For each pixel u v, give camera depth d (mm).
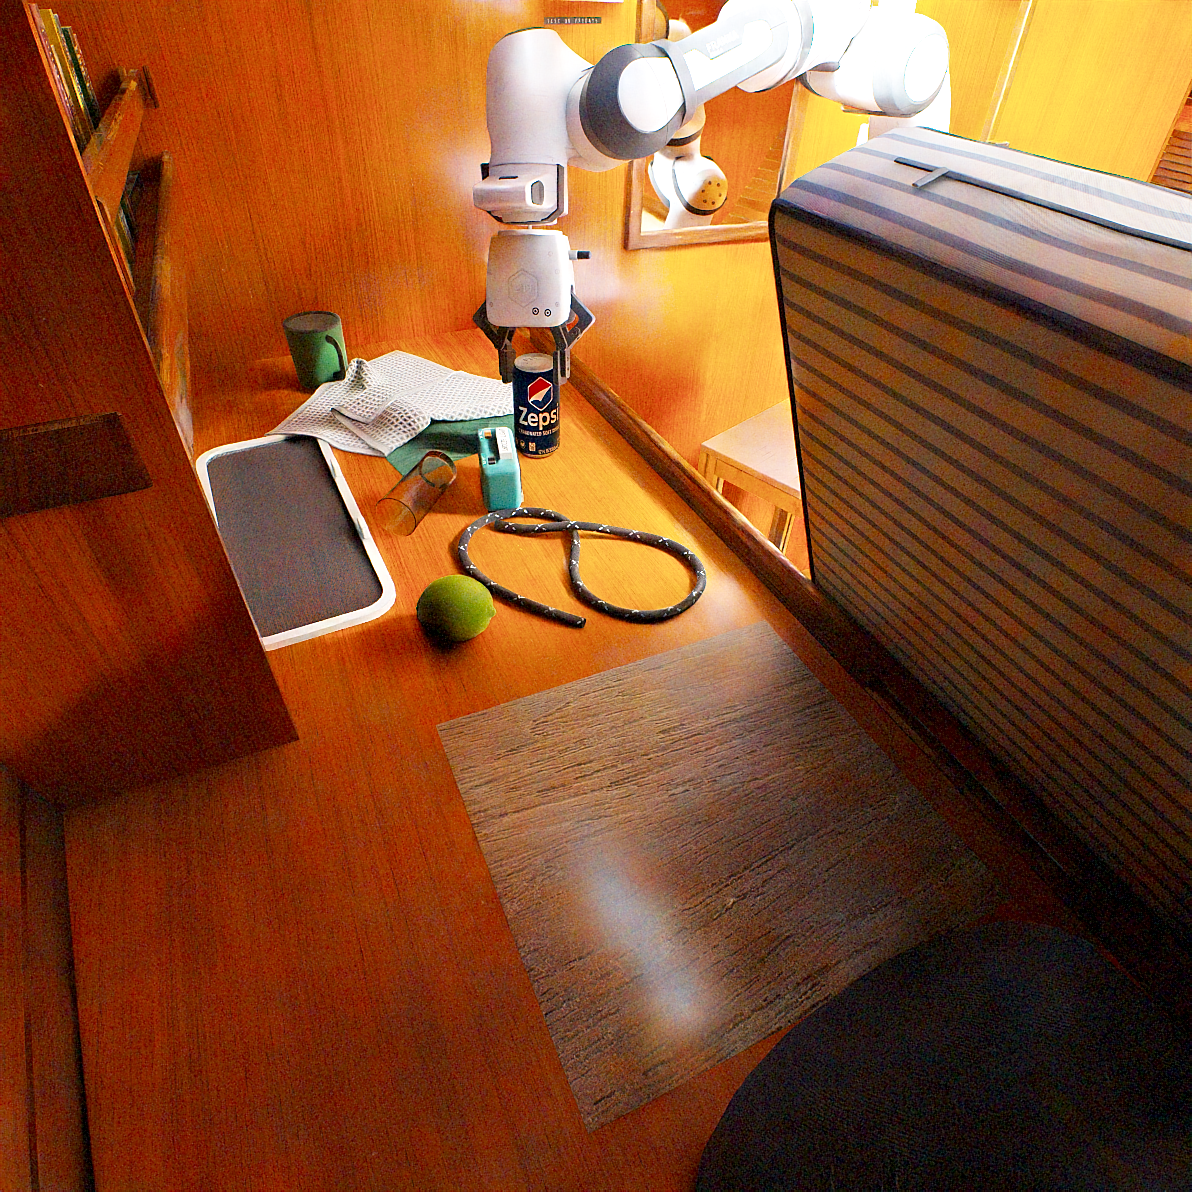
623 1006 439
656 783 563
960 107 1384
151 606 455
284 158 987
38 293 329
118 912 472
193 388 1060
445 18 962
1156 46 1409
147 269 653
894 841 530
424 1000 440
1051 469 334
